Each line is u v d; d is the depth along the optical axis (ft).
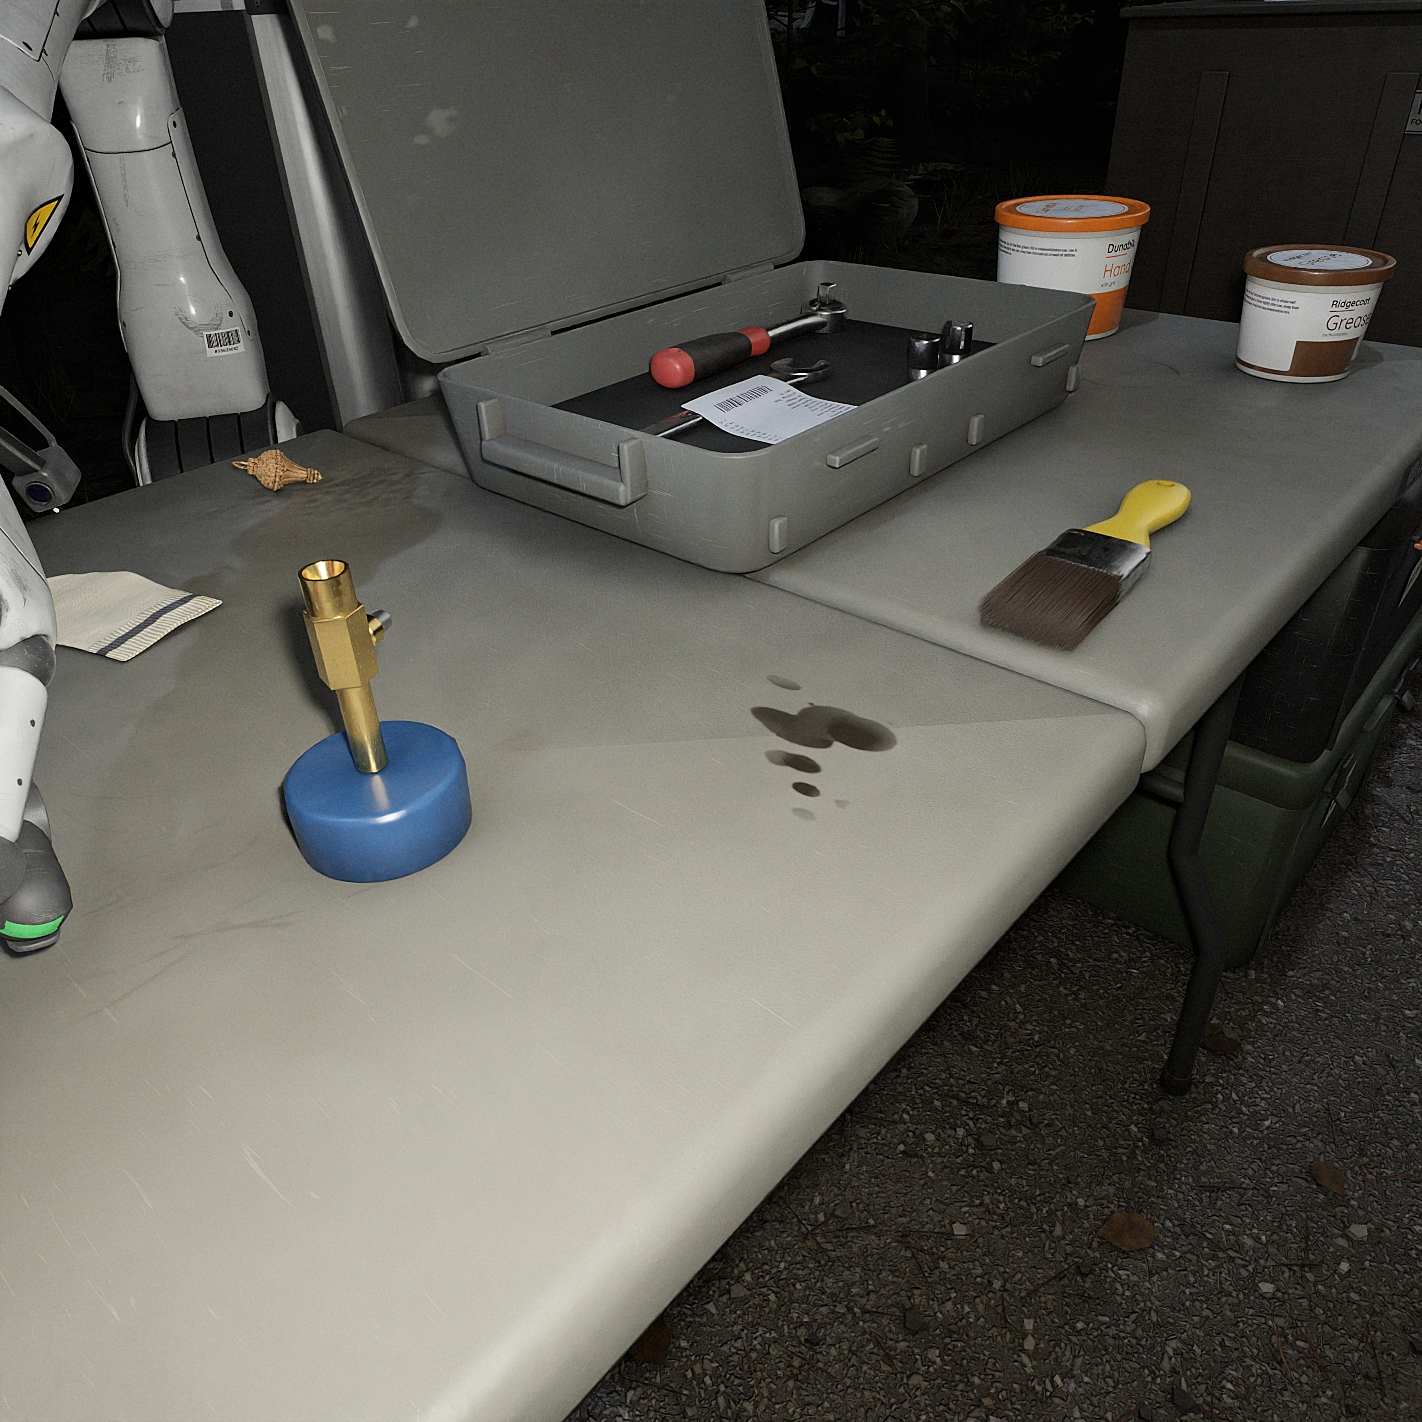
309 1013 1.051
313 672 1.591
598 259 2.394
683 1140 0.918
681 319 2.516
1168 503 1.861
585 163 2.341
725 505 1.705
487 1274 0.828
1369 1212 3.418
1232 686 3.022
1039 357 2.179
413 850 1.198
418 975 1.086
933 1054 3.989
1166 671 1.501
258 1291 0.824
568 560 1.873
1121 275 2.789
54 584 1.856
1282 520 1.890
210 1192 0.895
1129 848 4.326
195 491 2.217
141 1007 1.066
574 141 2.315
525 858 1.227
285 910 1.173
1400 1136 3.634
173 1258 0.849
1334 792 3.955
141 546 1.997
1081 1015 4.110
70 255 8.202
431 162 2.091
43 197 1.452
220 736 1.460
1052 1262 3.327
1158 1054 3.948
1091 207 2.820
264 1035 1.030
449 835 1.230
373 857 1.183
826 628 1.638
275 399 2.953
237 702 1.531
